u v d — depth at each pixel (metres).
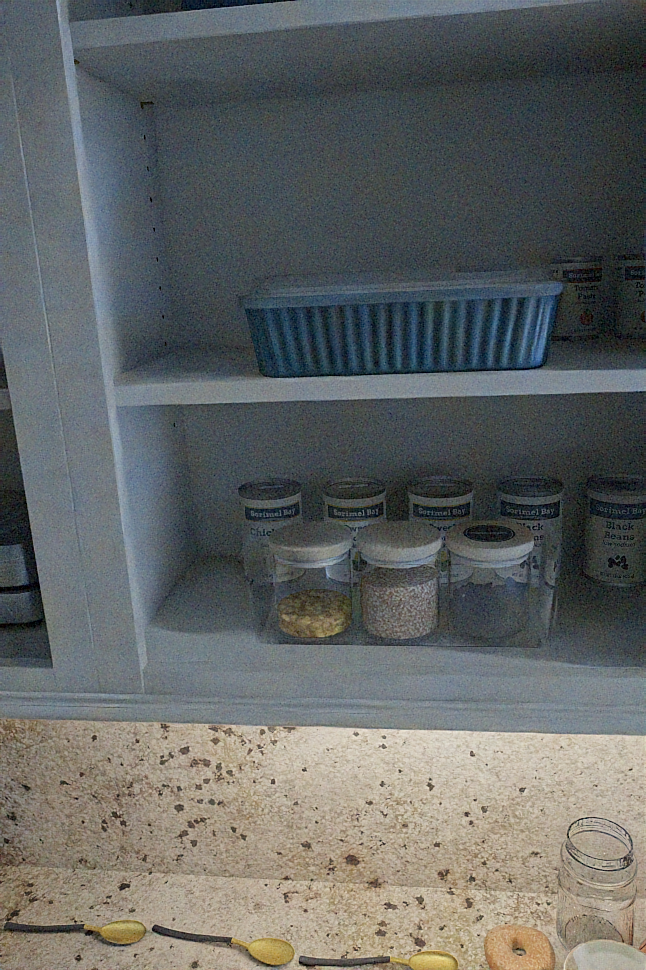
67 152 0.632
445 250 0.900
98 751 1.147
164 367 0.810
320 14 0.602
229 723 0.749
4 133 0.633
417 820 1.114
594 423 0.935
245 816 1.148
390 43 0.666
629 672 0.712
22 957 1.064
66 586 0.745
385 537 0.779
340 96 0.868
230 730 1.109
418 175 0.881
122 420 0.791
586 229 0.876
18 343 0.682
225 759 1.124
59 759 1.160
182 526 0.985
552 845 1.099
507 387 0.665
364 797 1.114
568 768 1.061
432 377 0.670
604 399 0.926
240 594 0.919
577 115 0.845
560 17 0.616
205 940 1.067
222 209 0.917
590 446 0.943
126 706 0.767
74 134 0.628
